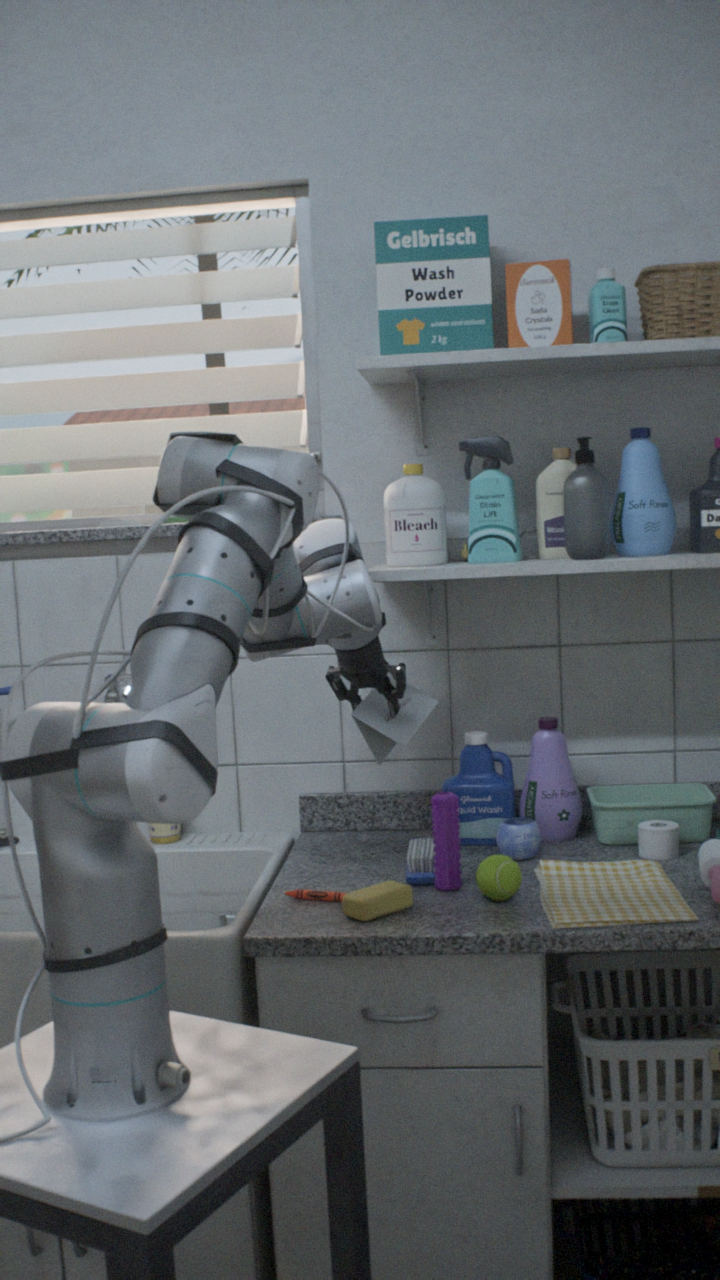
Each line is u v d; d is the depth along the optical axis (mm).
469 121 2113
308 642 1806
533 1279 1744
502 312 2145
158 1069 1285
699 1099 1760
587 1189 1744
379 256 2031
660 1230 2045
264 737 2268
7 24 2169
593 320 1980
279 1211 1769
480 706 2223
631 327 2127
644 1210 2136
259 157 2154
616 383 2140
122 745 1200
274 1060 1377
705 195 2089
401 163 2132
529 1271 1743
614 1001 2245
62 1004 1268
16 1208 1148
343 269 2163
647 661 2184
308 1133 1751
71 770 1223
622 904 1747
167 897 2211
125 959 1252
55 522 2312
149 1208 1082
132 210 2231
